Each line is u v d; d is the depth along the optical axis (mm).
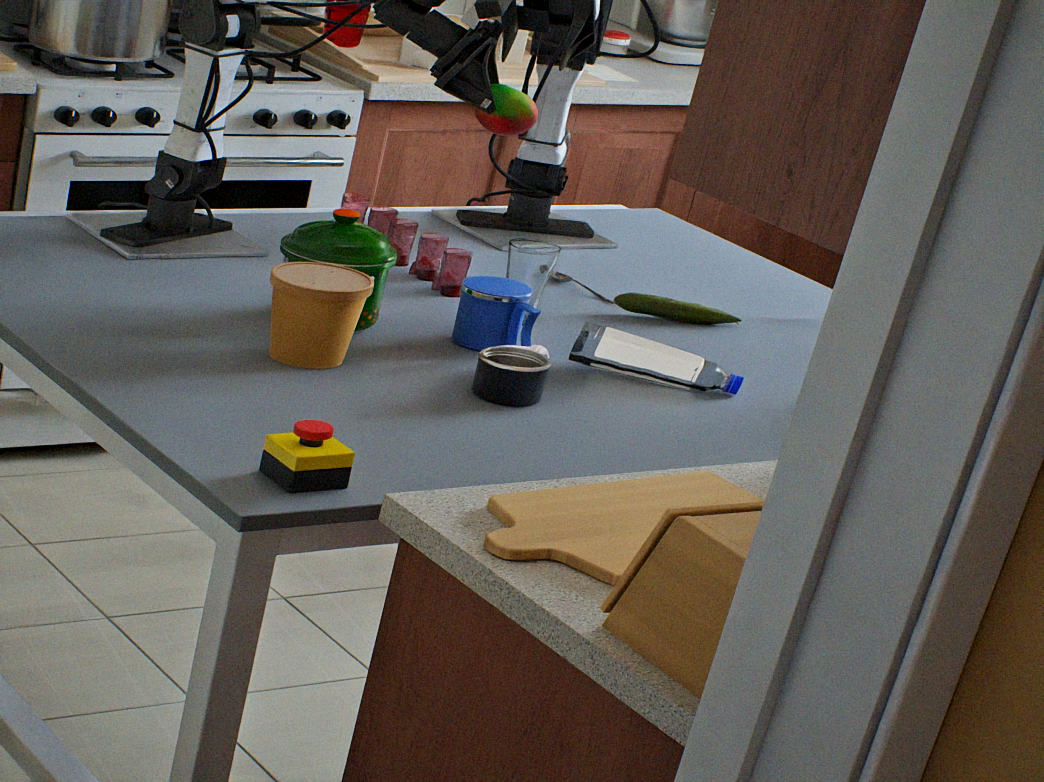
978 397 1491
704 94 1859
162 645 3639
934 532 1534
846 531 1604
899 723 1598
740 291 3447
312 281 2791
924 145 1494
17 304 2896
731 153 1838
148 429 2552
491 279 3002
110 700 3442
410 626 2297
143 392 2661
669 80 4647
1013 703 1573
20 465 4253
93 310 2917
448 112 4352
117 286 3026
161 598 3802
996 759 1591
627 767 2023
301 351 2810
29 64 4016
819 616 1634
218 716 2498
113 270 3090
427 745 2291
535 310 2935
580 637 2063
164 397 2656
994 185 1464
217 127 3174
